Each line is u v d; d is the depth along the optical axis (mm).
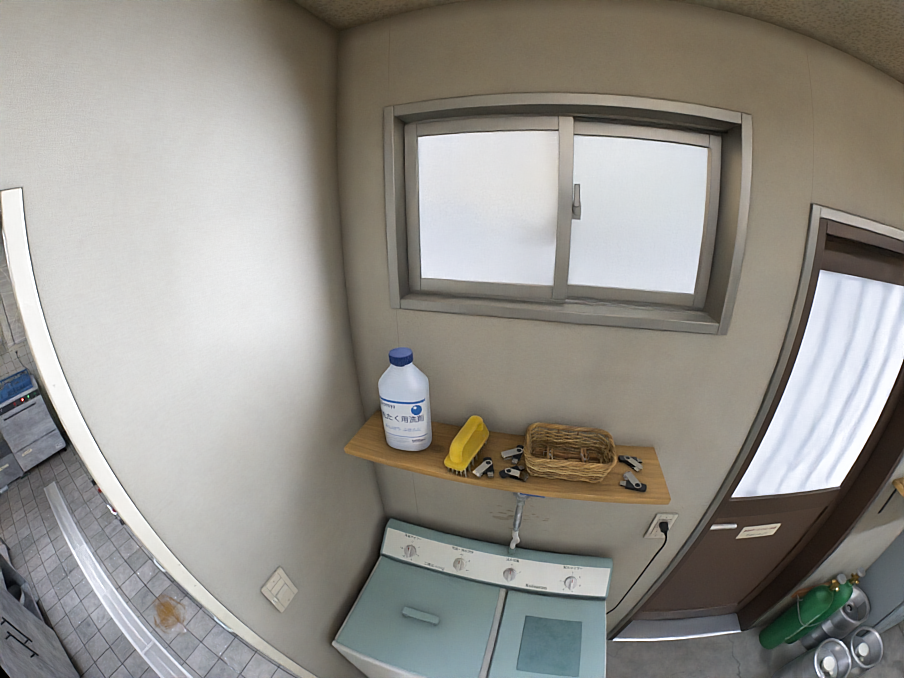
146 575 1041
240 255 442
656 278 620
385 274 706
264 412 507
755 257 471
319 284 648
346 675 665
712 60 383
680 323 551
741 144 415
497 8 464
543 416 707
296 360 591
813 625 490
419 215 694
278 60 424
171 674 577
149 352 300
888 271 405
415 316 718
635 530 744
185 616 917
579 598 708
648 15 391
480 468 622
